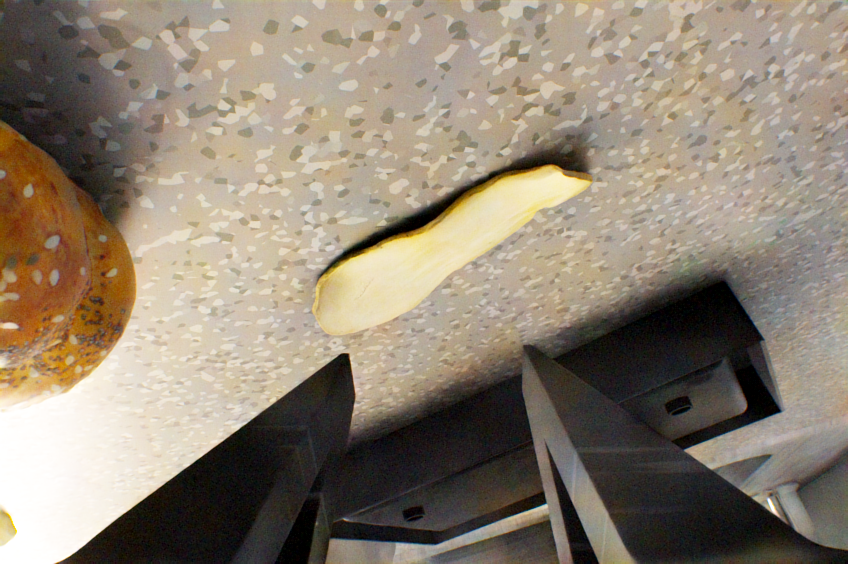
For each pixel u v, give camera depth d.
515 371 0.258
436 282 0.182
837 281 0.265
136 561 0.075
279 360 0.202
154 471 0.250
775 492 0.712
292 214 0.147
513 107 0.137
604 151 0.157
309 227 0.152
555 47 0.126
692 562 0.068
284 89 0.118
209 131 0.122
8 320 0.107
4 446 0.203
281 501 0.091
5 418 0.189
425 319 0.204
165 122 0.118
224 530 0.080
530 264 0.192
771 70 0.148
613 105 0.144
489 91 0.131
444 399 0.264
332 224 0.154
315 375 0.118
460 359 0.235
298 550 0.103
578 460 0.090
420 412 0.269
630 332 0.241
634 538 0.074
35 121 0.111
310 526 0.106
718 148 0.167
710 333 0.227
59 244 0.107
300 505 0.099
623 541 0.074
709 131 0.161
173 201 0.134
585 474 0.087
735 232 0.208
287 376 0.212
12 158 0.099
